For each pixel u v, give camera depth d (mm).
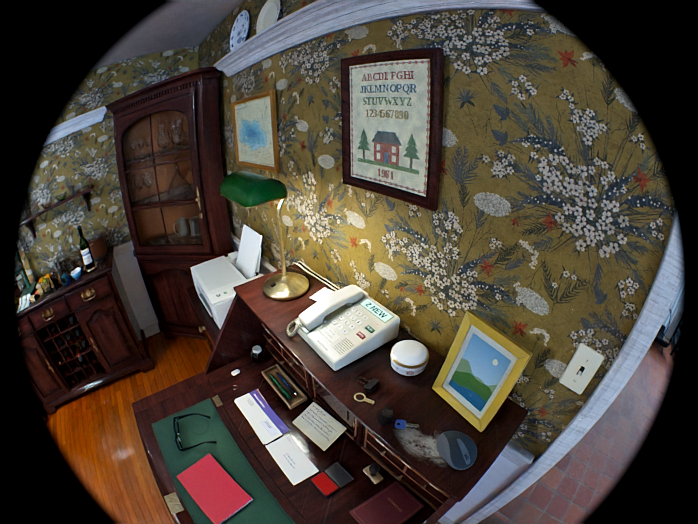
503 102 434
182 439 790
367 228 868
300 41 743
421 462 501
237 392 995
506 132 459
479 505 858
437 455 511
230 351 1098
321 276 1084
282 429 874
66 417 1324
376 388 670
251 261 1421
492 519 1062
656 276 293
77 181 1374
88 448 1193
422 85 530
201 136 1405
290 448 818
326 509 647
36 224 1200
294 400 978
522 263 536
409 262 787
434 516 447
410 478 678
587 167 359
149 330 2260
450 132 554
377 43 575
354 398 644
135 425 1489
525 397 610
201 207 1614
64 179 1279
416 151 622
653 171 250
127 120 1301
